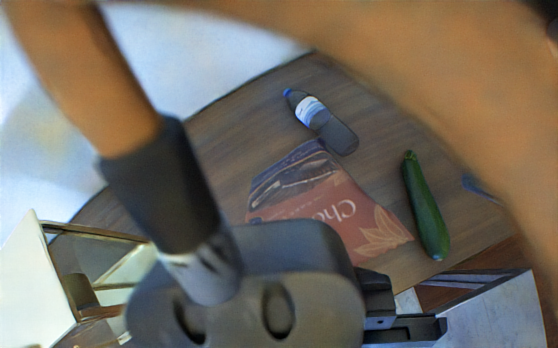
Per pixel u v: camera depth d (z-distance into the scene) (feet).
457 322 1.395
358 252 0.299
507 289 1.267
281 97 1.341
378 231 0.293
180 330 0.172
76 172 1.431
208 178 1.571
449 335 1.424
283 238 0.168
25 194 1.293
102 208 1.762
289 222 0.188
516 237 3.373
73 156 1.282
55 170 1.291
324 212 0.336
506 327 1.319
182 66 1.041
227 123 1.452
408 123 1.224
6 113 0.716
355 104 1.263
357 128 1.308
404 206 1.375
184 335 0.175
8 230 1.464
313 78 1.262
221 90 1.367
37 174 1.217
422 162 1.276
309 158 0.503
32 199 1.378
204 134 1.498
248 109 1.402
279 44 1.095
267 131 1.423
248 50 1.084
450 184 1.268
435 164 1.258
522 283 1.229
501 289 1.278
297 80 1.286
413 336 0.425
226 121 1.449
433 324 0.421
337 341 0.164
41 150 1.074
